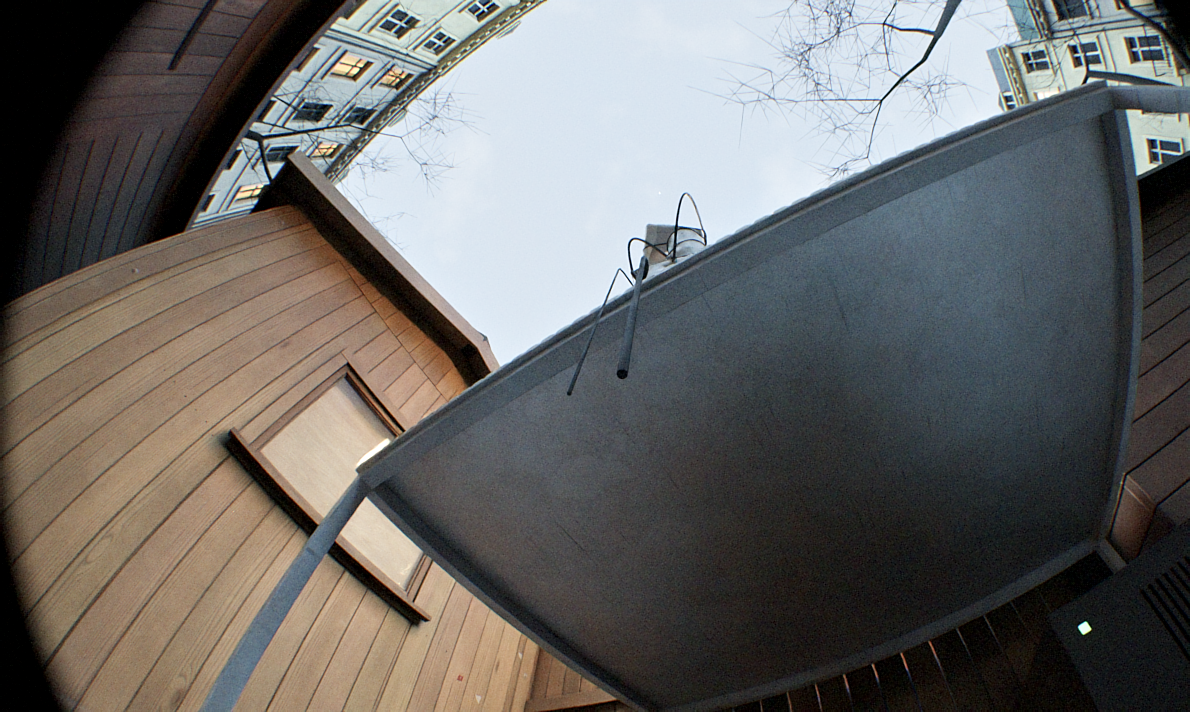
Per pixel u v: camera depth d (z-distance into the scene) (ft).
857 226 1.826
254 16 3.127
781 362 2.207
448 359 8.265
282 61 4.287
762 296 2.030
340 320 5.933
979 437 2.425
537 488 2.677
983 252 1.827
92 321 2.229
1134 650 0.622
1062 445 2.452
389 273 7.231
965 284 1.926
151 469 2.644
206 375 3.553
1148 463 2.503
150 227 4.916
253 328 4.361
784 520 2.785
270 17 3.427
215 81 3.645
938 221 1.773
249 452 3.701
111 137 2.577
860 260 1.911
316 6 3.973
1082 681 0.682
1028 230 1.730
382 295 7.081
